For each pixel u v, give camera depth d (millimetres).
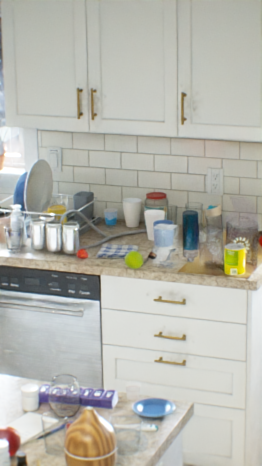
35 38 4569
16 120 4690
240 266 4212
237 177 4752
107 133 4910
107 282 4393
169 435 2975
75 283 4439
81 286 4430
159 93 4444
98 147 4942
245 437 4361
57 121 4625
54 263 4444
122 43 4442
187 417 3116
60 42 4535
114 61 4475
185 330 4328
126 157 4907
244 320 4230
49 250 4534
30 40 4580
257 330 4314
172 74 4395
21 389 3114
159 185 4887
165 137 4820
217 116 4384
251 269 4283
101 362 4498
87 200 4859
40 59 4586
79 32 4486
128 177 4929
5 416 3091
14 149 8079
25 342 4598
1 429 2848
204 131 4411
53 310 4441
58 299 4488
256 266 4317
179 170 4835
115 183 4959
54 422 3034
